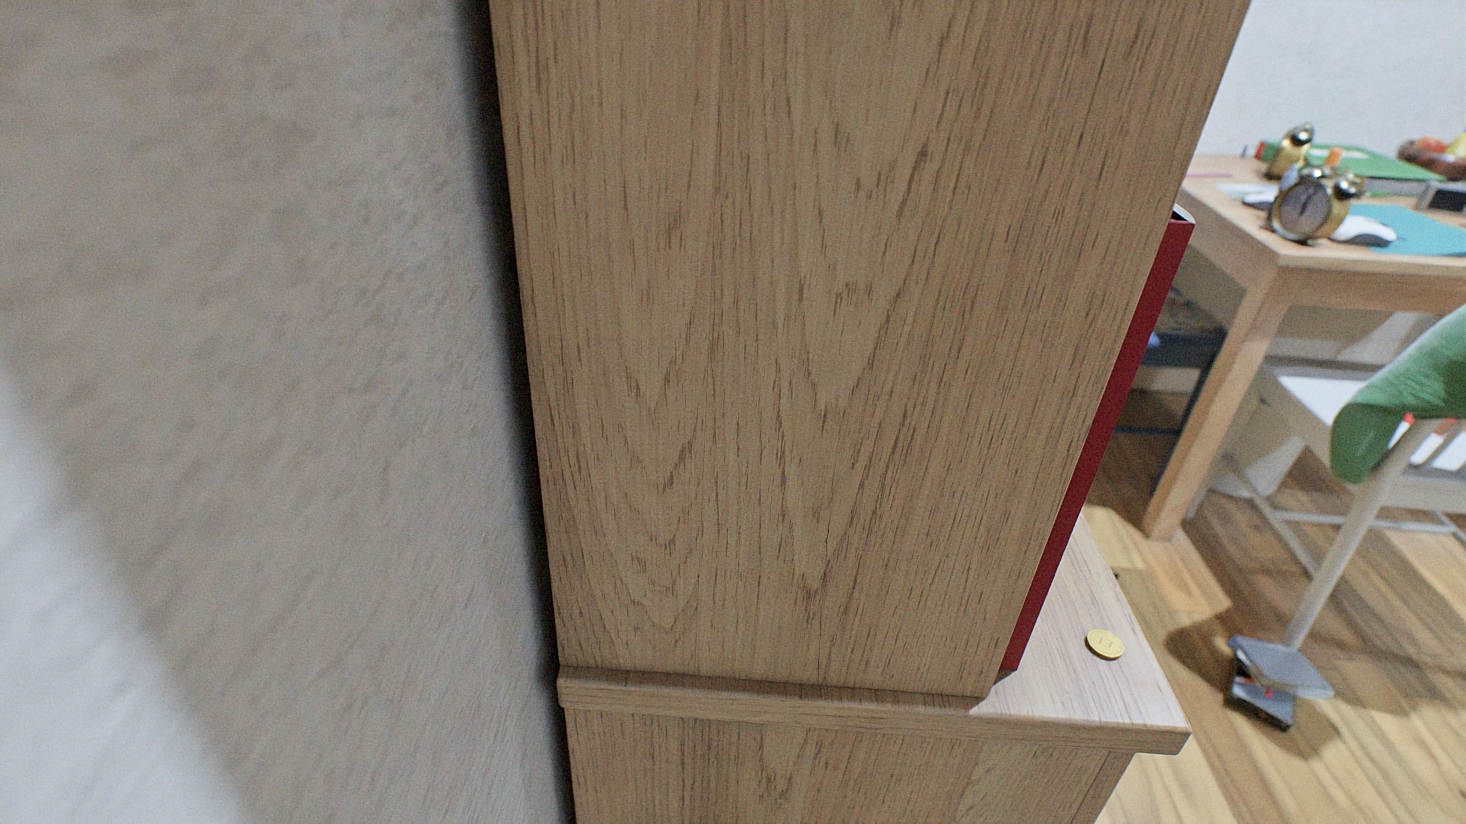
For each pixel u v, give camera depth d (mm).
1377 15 1836
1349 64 1896
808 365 351
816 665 465
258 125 181
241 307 179
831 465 382
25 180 124
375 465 252
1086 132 289
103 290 141
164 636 162
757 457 381
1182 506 1755
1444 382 1110
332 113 211
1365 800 1288
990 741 497
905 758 512
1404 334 2281
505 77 289
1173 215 354
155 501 157
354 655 247
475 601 362
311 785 226
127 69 142
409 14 252
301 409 207
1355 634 1600
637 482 394
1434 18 1833
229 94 170
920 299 330
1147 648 515
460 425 326
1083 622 531
